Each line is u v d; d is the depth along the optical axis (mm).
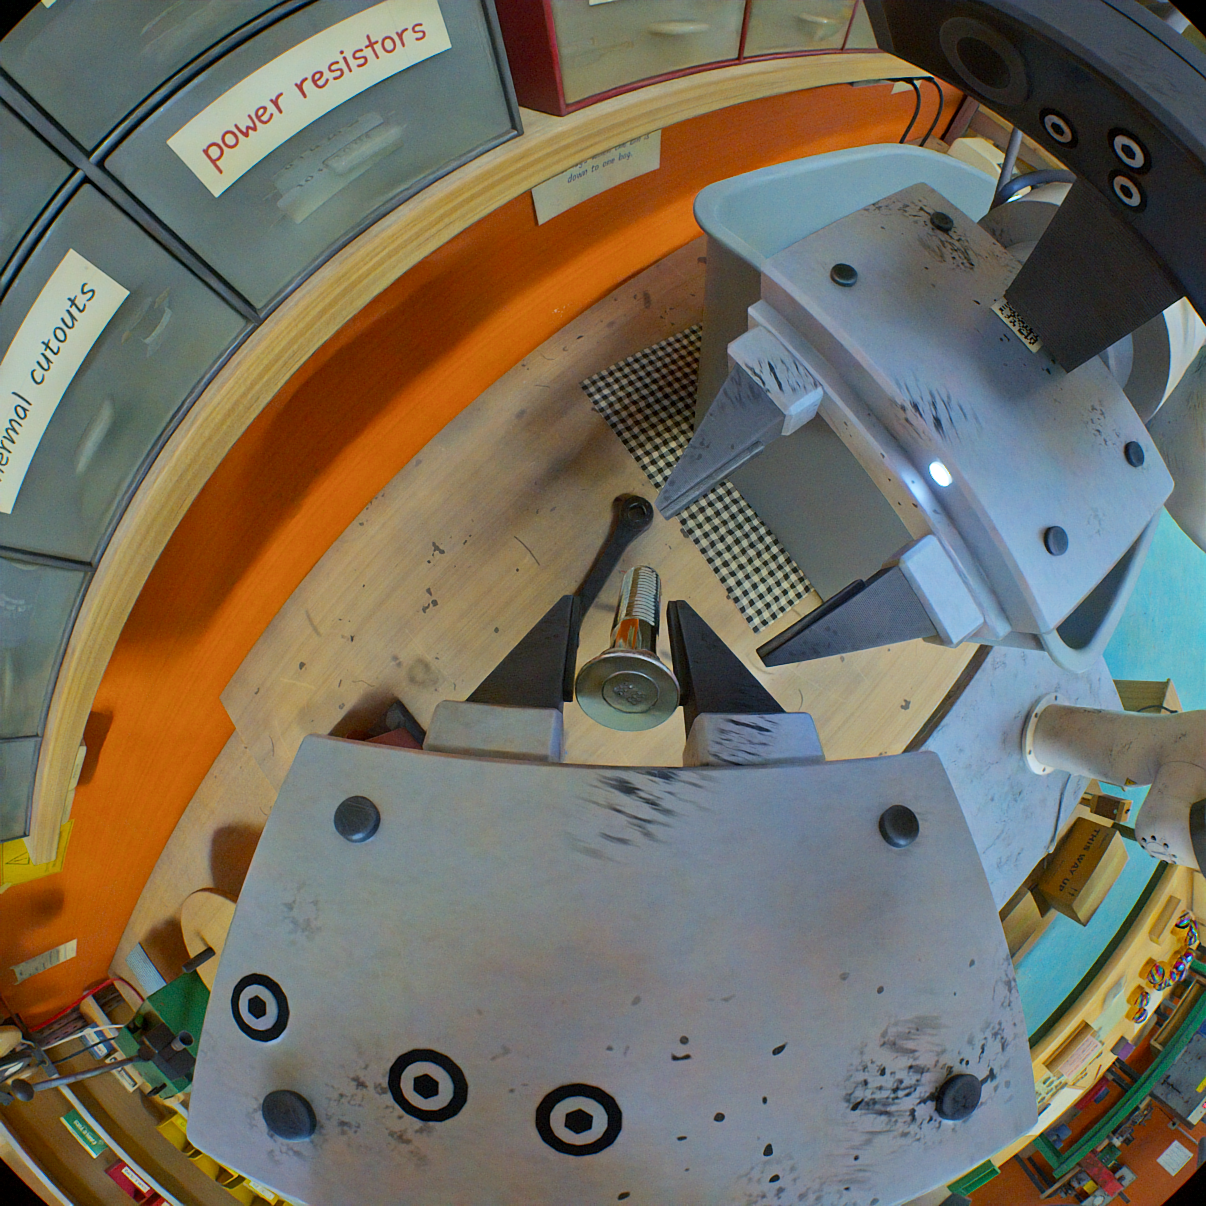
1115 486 51
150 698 321
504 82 74
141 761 351
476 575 411
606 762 387
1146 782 230
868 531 233
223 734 496
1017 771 428
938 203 60
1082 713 351
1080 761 328
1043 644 126
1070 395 54
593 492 412
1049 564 58
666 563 402
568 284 395
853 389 81
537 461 419
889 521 206
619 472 413
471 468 422
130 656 268
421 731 392
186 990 340
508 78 73
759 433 89
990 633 74
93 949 379
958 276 61
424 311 301
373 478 421
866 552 252
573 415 422
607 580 400
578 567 406
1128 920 361
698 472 95
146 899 476
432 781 51
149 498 93
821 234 71
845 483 223
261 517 327
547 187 265
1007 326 59
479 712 73
